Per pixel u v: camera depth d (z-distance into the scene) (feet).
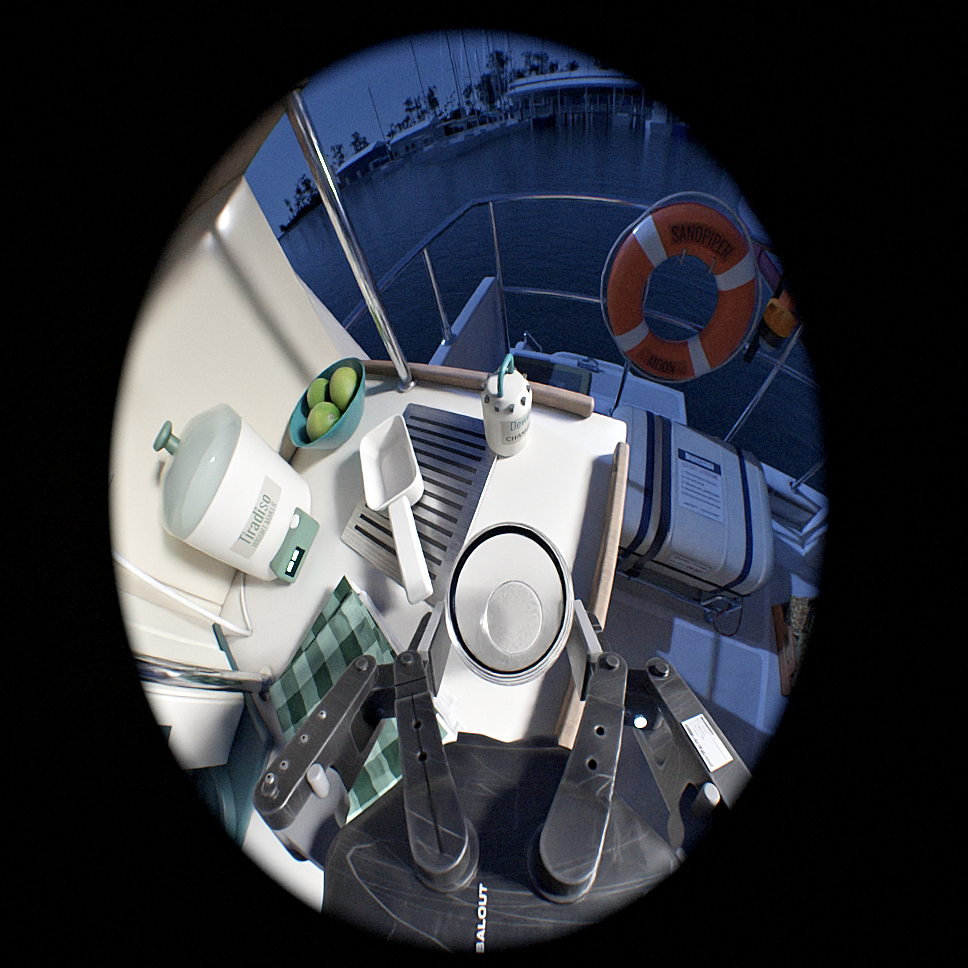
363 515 0.863
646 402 3.575
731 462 2.110
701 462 2.225
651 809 1.805
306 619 0.752
